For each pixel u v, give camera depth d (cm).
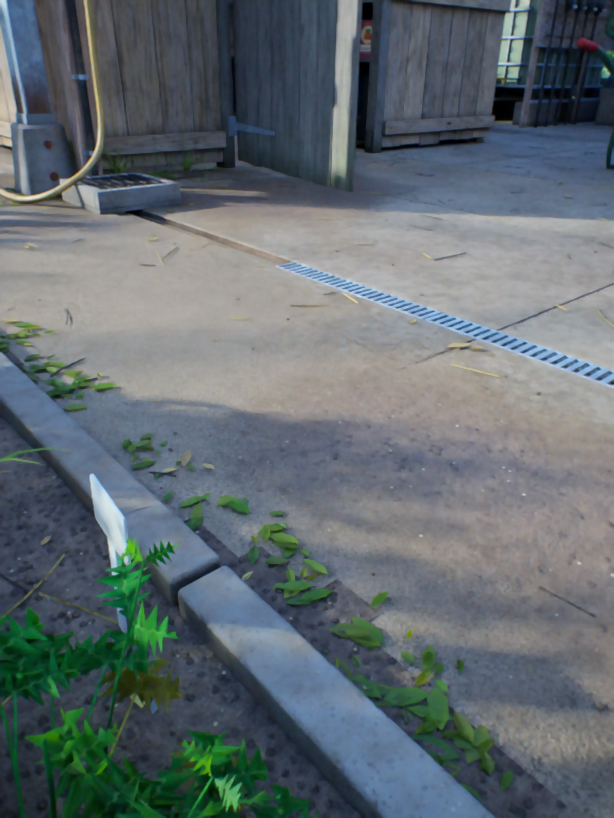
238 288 146.6
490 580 64.4
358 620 59.1
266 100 277.7
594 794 45.7
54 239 183.6
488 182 287.7
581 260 173.2
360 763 43.9
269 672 50.3
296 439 87.9
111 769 32.3
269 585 63.1
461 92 406.1
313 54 240.0
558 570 65.8
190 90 286.8
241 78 292.3
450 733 49.3
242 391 100.7
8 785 44.8
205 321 127.6
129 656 43.4
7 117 329.6
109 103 265.6
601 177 306.7
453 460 83.9
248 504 75.0
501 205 240.3
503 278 157.2
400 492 77.4
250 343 118.0
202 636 56.5
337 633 57.8
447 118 402.4
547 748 48.7
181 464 82.2
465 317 132.3
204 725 49.4
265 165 292.2
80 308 133.1
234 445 86.5
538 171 321.0
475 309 136.8
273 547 68.4
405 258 172.0
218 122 301.8
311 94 247.3
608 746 48.9
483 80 415.7
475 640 57.7
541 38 522.8
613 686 53.7
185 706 50.7
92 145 237.7
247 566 65.5
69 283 147.8
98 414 93.4
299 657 51.6
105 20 252.6
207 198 242.1
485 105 426.5
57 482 76.5
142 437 87.4
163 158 290.4
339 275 157.2
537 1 531.9
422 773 43.3
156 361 110.2
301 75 250.1
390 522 72.5
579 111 612.2
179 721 49.6
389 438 88.6
